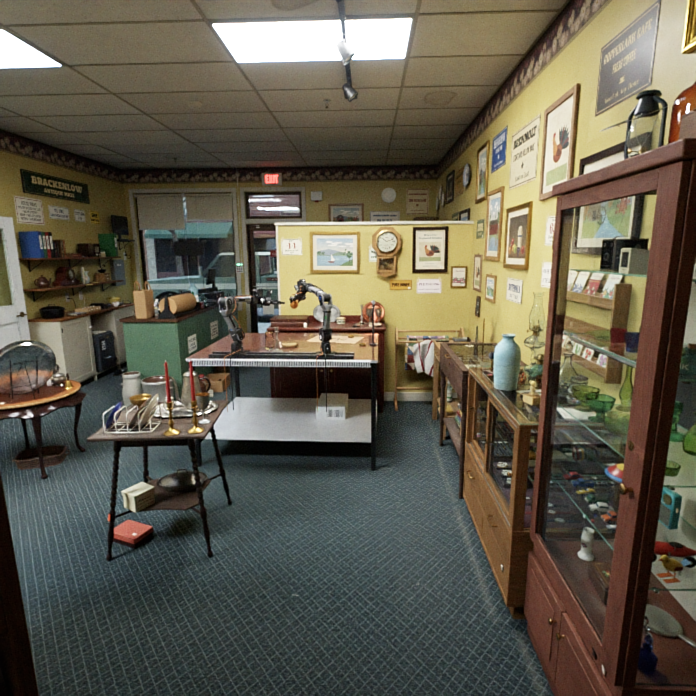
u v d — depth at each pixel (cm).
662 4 174.6
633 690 129.9
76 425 391.8
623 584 125.4
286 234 495.7
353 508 307.6
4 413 329.6
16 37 290.8
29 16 267.9
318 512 303.2
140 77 362.5
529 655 195.0
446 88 392.1
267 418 408.9
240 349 350.6
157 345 514.6
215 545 269.8
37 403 338.8
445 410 411.2
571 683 156.5
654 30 179.0
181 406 286.6
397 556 258.9
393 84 381.6
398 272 499.1
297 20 272.7
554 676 171.7
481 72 357.5
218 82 374.4
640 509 119.0
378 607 221.9
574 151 247.6
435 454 388.2
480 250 455.5
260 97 409.6
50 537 278.6
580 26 241.6
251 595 230.3
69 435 434.5
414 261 494.0
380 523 290.4
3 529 55.6
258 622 213.5
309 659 193.9
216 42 303.0
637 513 119.3
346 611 219.6
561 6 261.4
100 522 293.7
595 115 225.3
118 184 747.8
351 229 492.0
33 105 428.8
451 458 380.5
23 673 59.3
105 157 664.3
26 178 543.5
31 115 459.8
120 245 754.0
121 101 419.7
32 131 520.1
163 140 560.7
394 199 747.5
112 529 255.4
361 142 584.5
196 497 274.0
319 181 749.1
